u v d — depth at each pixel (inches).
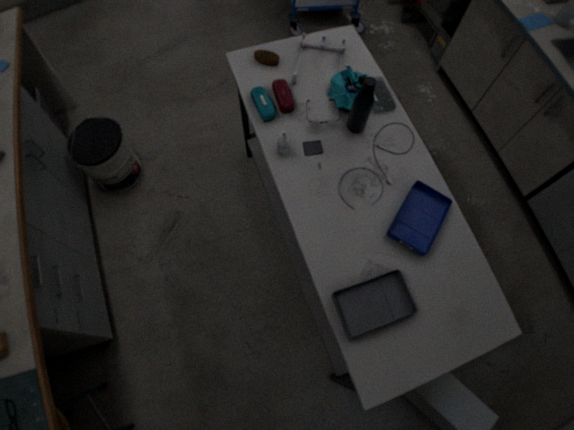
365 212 55.41
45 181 66.54
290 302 84.74
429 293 51.39
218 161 97.04
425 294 51.31
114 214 90.05
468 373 80.61
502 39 82.82
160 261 86.45
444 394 65.78
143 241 87.98
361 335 48.82
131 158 87.48
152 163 95.82
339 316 48.96
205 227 90.20
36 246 56.27
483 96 96.29
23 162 59.51
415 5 124.93
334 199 55.90
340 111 61.95
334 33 68.81
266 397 76.88
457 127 105.64
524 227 95.01
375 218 55.14
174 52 110.40
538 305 87.26
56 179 72.00
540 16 75.99
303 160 58.06
